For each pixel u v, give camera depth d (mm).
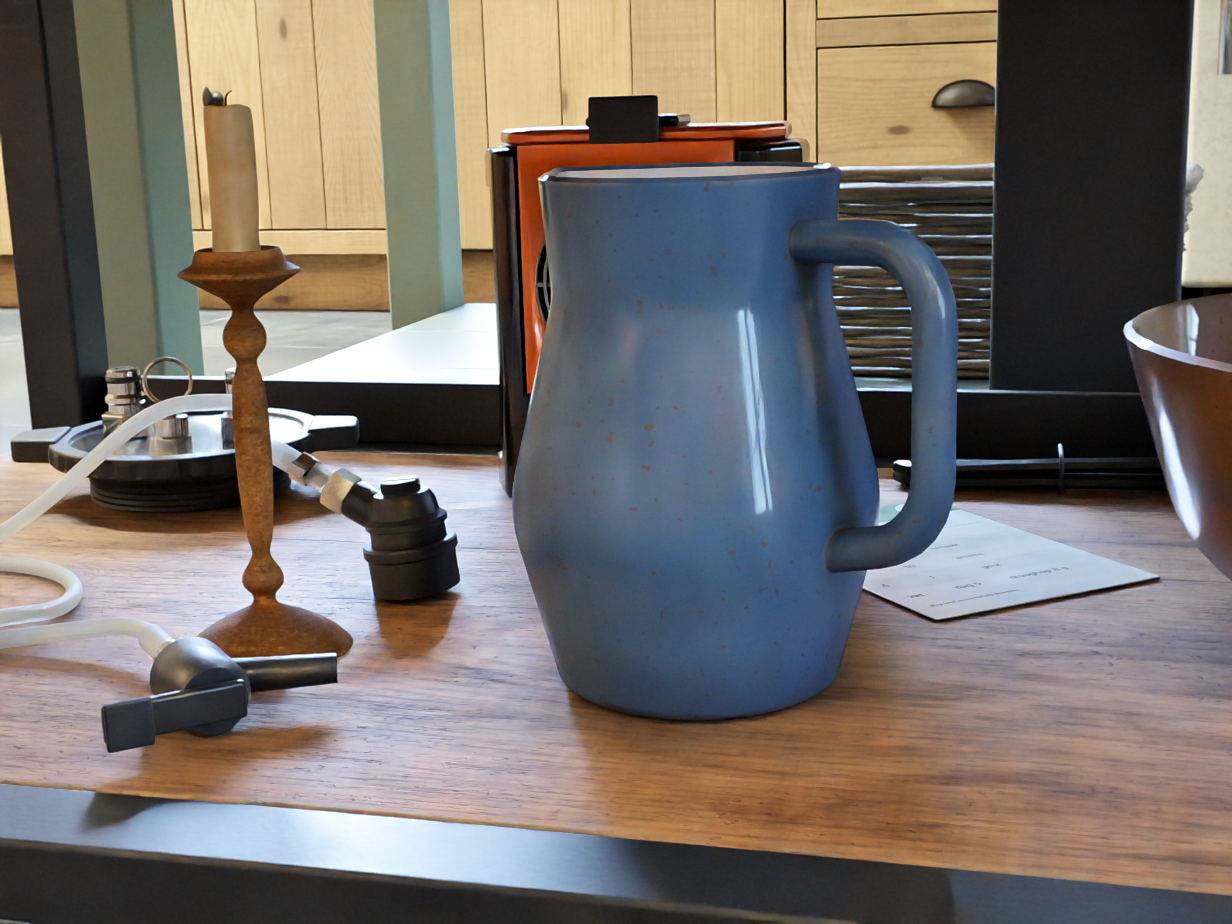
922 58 2544
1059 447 806
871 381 1151
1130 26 862
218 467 794
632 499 496
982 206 1104
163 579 698
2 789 490
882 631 605
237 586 685
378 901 430
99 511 817
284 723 534
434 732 522
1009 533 723
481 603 652
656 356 495
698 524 492
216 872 441
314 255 2926
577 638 524
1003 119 888
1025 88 882
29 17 932
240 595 672
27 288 969
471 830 452
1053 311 902
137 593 680
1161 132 869
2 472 911
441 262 1588
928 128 2563
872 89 2573
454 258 1617
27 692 570
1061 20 870
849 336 1164
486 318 1530
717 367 493
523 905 419
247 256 564
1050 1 870
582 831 451
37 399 983
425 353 1335
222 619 604
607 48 2665
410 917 428
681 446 493
